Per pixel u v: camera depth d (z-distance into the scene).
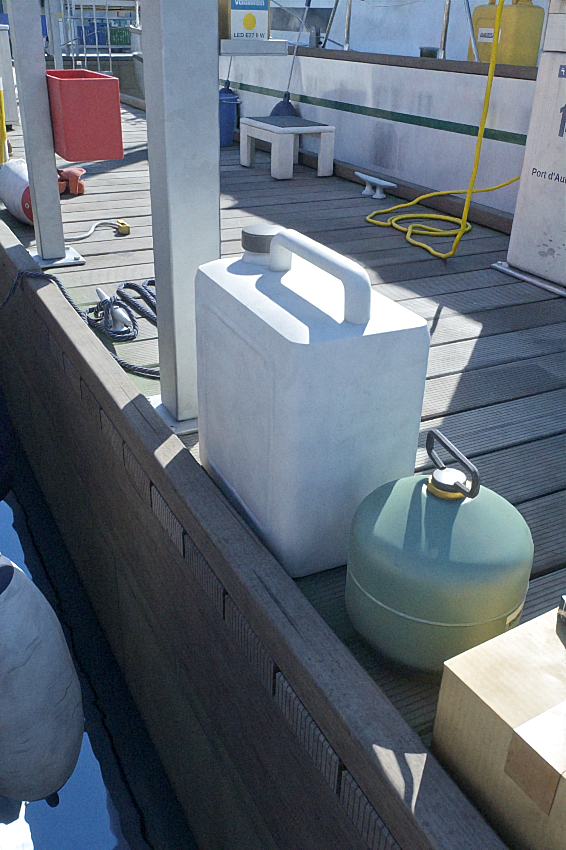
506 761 0.646
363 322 0.902
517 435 1.398
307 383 0.883
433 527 0.804
